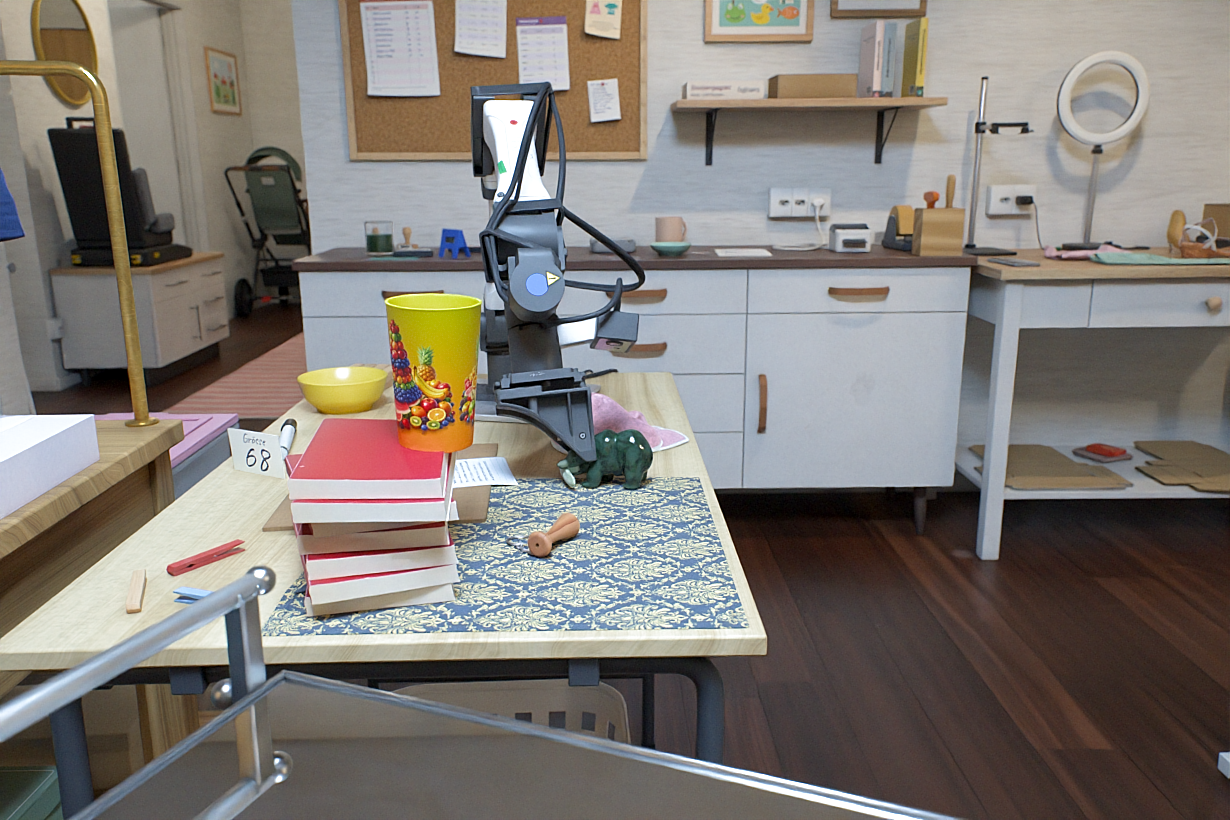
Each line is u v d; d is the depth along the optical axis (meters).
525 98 1.216
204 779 0.476
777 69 2.981
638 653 0.751
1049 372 3.221
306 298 2.651
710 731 0.781
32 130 4.674
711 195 3.065
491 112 1.199
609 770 0.479
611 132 3.003
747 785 0.467
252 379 5.050
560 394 1.063
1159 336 3.200
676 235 2.922
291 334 6.421
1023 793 1.734
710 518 0.995
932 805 1.700
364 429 0.893
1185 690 2.071
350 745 0.502
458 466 1.156
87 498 1.013
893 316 2.695
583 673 0.759
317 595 0.764
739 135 3.024
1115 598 2.498
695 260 2.636
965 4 2.950
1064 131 3.042
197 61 6.585
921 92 2.819
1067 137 3.047
